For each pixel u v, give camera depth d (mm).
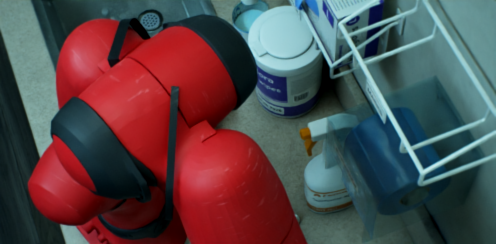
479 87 879
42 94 1569
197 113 778
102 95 763
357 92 1388
